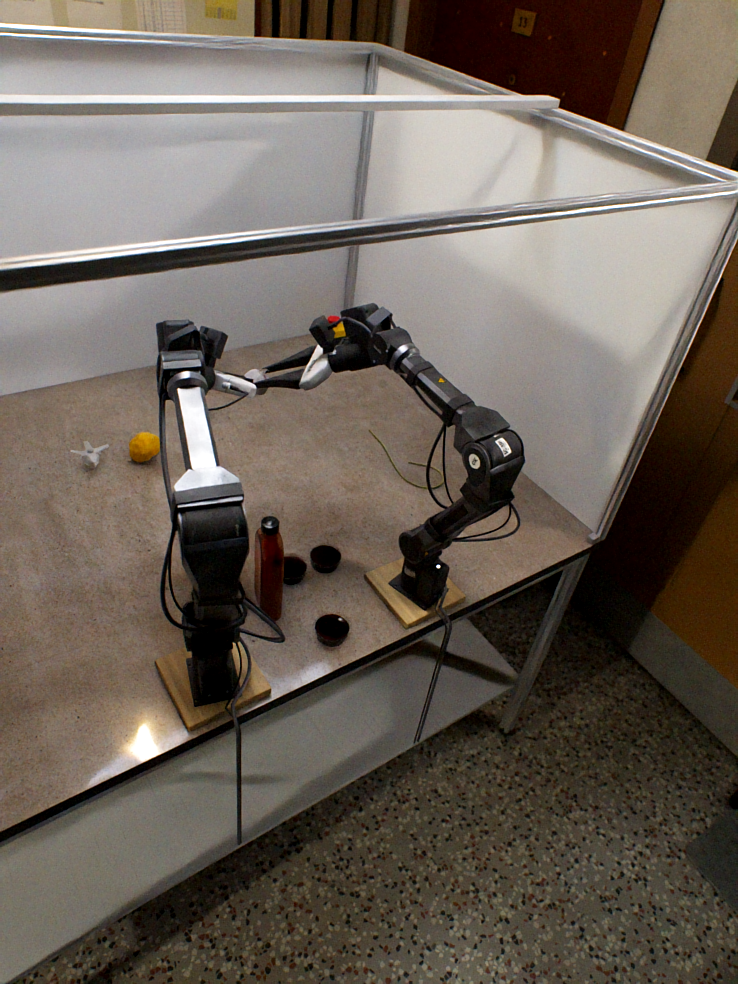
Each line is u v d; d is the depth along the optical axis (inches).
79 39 55.00
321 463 66.60
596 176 53.29
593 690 88.97
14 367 67.77
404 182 71.99
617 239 53.31
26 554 53.43
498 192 61.86
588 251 55.78
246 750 67.55
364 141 74.29
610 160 51.94
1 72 54.09
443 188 67.49
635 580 89.66
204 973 60.76
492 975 63.30
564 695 87.84
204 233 70.91
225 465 64.62
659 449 81.31
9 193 59.03
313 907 65.75
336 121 71.97
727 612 79.41
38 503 57.81
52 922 54.67
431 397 45.12
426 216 30.87
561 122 53.60
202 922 63.69
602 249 54.65
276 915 64.85
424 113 66.78
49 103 35.28
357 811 73.29
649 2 67.15
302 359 52.99
